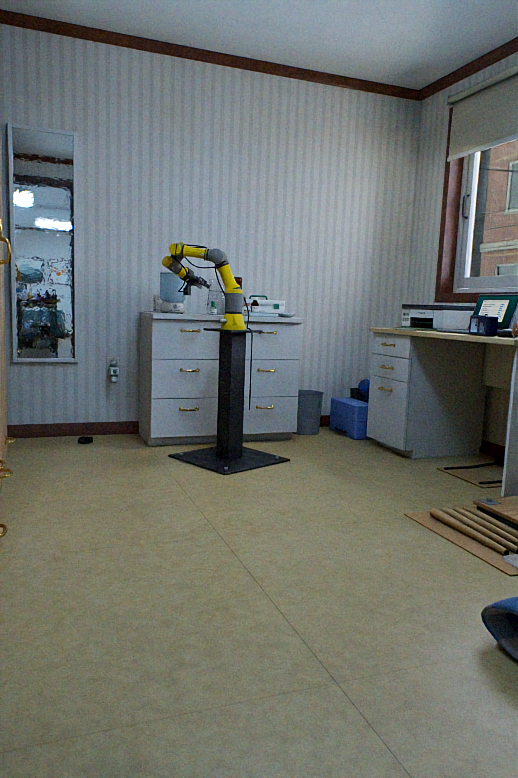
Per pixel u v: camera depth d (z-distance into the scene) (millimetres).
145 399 3608
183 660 1428
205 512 2443
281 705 1282
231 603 1708
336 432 4128
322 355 4241
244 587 1807
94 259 3627
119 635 1525
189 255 3188
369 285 4293
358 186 4158
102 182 3583
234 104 3788
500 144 3493
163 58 3607
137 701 1278
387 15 3137
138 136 3618
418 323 3713
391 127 4182
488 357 3506
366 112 4103
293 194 4004
